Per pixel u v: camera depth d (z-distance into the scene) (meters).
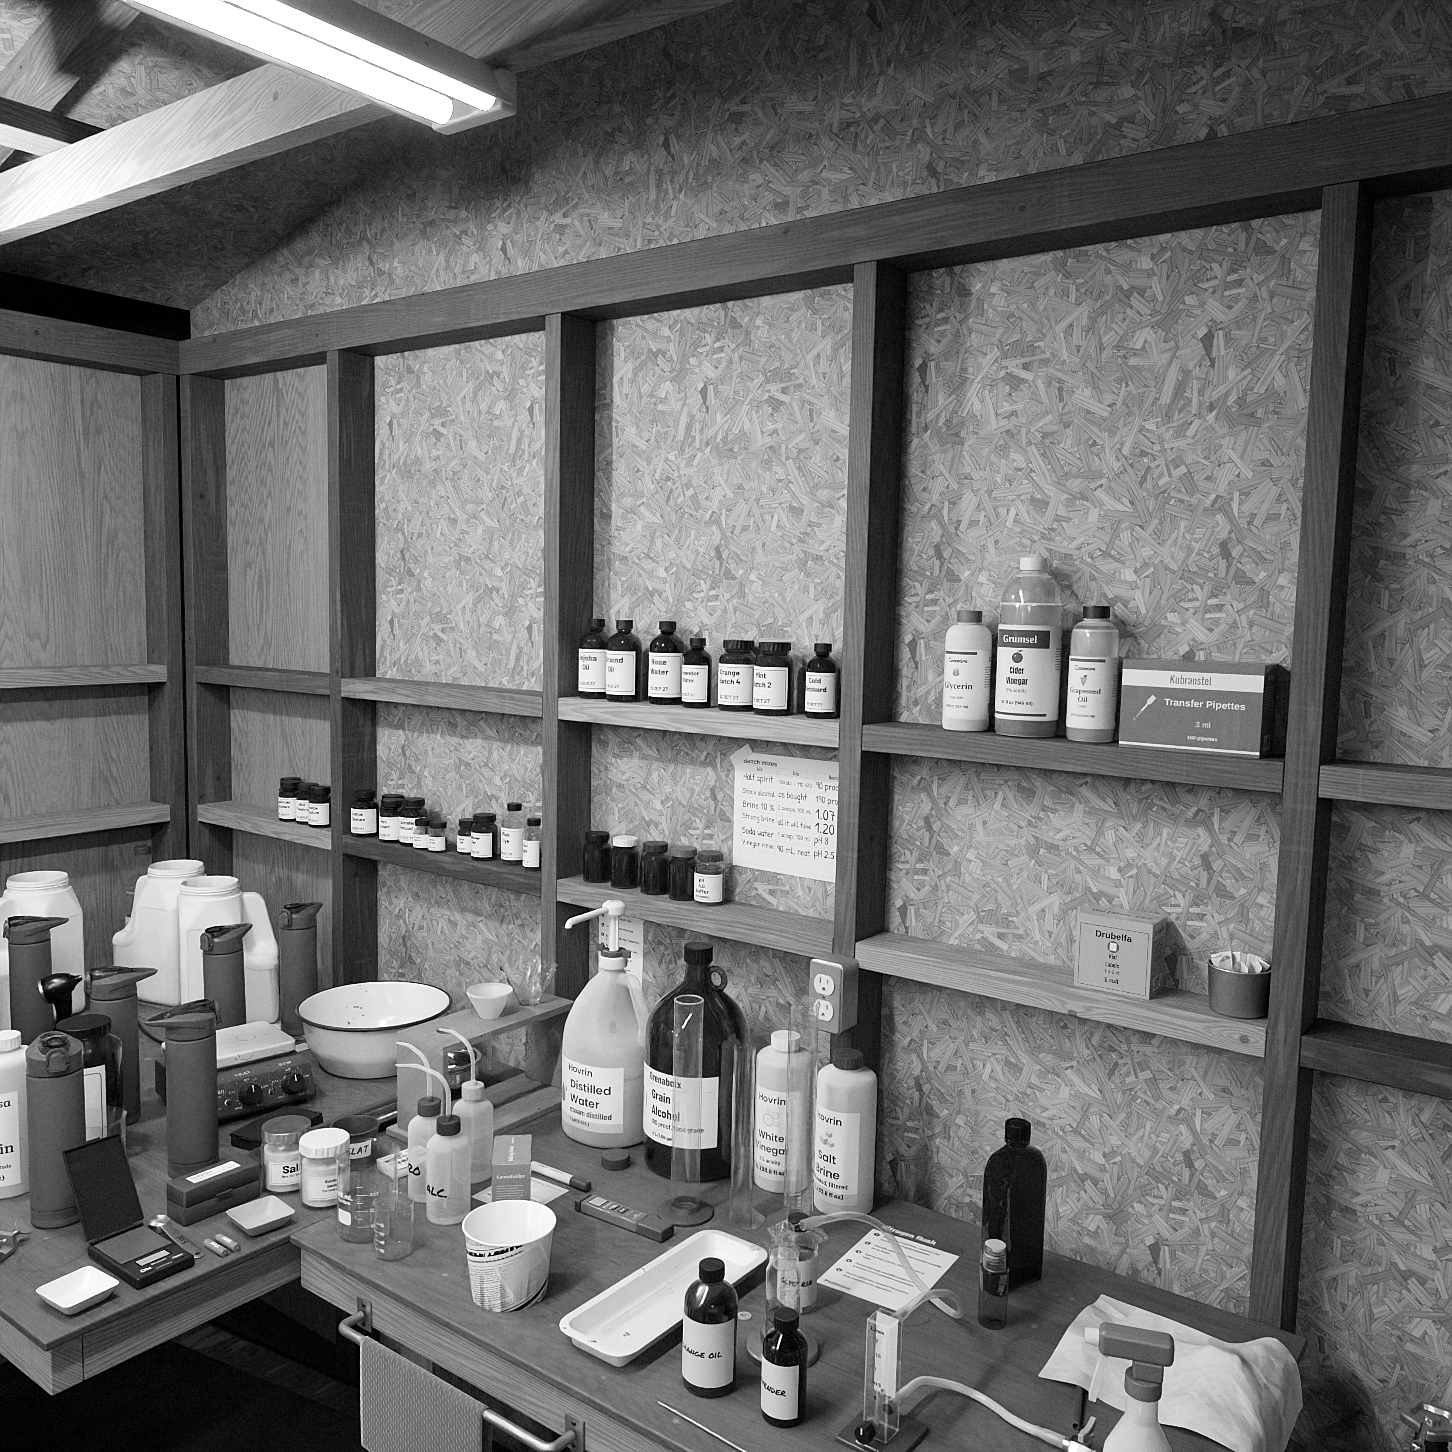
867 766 1.839
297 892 2.841
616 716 2.103
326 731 2.736
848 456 1.803
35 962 2.298
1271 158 1.440
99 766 2.845
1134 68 1.611
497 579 2.382
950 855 1.844
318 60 1.225
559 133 2.212
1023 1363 1.439
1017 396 1.735
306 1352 2.834
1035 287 1.710
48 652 2.736
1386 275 1.456
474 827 2.467
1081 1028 1.740
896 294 1.802
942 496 1.814
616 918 2.003
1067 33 1.660
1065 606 1.714
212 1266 1.608
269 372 2.768
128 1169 1.694
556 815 2.205
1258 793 1.579
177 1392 2.743
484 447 2.379
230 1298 1.639
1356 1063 1.449
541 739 2.339
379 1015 2.436
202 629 2.882
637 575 2.171
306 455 2.714
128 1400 2.713
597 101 2.155
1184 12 1.570
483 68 1.303
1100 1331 1.127
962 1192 1.869
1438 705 1.453
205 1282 1.608
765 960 2.060
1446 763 1.452
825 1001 1.825
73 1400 2.709
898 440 1.839
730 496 2.041
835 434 1.914
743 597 2.039
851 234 1.775
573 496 2.177
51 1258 1.619
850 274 1.835
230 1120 2.051
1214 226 1.566
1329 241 1.409
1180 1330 1.510
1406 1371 1.520
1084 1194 1.753
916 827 1.875
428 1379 1.475
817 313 1.919
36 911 2.450
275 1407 2.700
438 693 2.371
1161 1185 1.687
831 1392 1.379
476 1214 1.585
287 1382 1.983
